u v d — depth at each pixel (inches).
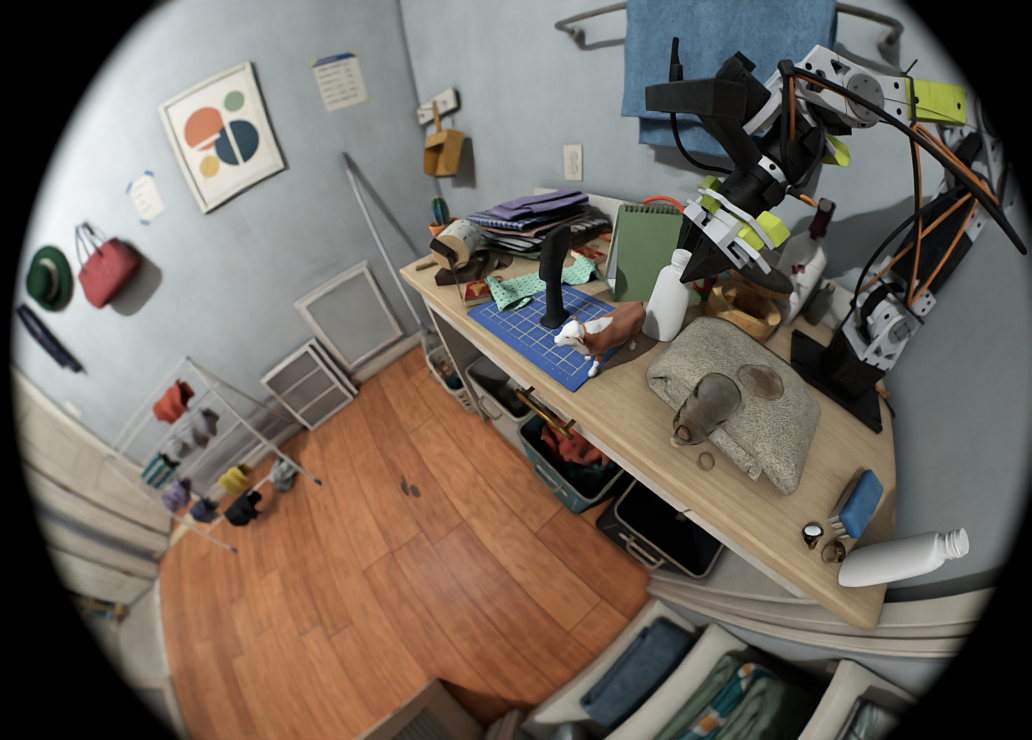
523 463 43.66
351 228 40.85
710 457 8.54
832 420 7.95
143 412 15.77
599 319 10.39
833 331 12.15
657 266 14.23
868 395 7.69
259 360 37.34
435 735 8.63
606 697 12.74
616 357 12.76
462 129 32.15
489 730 12.01
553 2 10.41
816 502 5.87
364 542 33.73
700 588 15.73
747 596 9.82
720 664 8.38
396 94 29.86
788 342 12.05
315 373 47.93
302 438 49.31
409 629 23.97
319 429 51.10
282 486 38.45
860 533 3.49
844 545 3.84
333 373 51.94
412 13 17.13
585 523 35.36
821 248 8.66
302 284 38.80
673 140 13.73
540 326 14.79
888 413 6.72
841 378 8.25
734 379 8.76
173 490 16.45
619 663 16.80
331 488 40.72
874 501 3.87
